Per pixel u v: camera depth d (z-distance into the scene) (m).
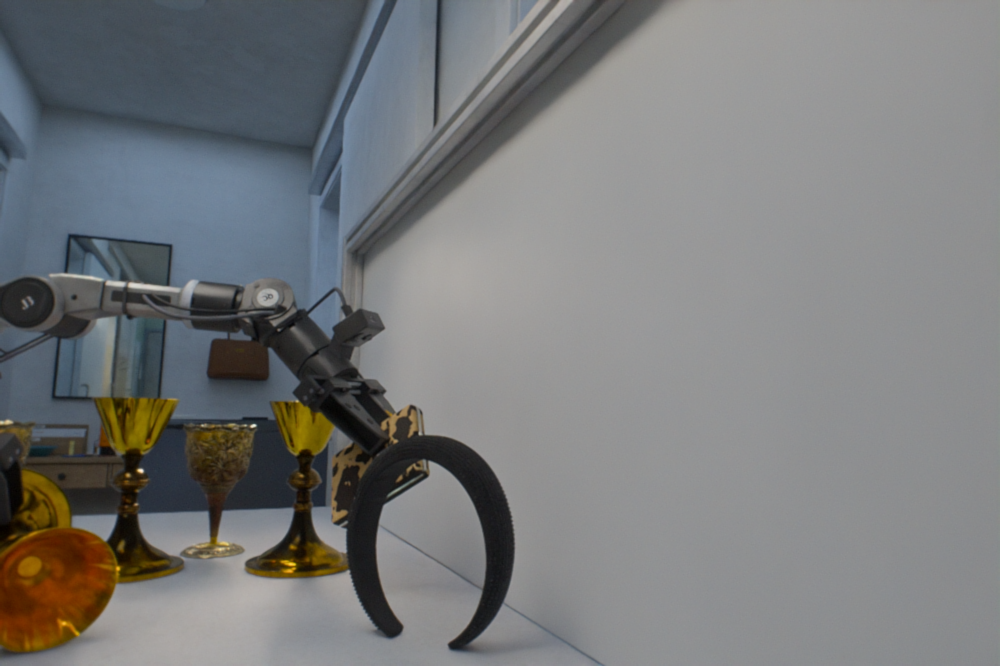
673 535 0.444
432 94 1.437
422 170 0.920
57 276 0.738
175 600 0.663
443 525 0.852
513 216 0.717
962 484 0.278
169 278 3.337
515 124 0.728
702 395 0.428
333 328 0.730
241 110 3.257
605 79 0.562
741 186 0.408
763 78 0.397
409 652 0.529
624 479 0.499
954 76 0.293
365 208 1.869
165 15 2.482
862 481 0.320
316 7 2.421
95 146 3.289
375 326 0.733
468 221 0.843
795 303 0.364
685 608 0.429
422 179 0.980
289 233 3.618
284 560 0.781
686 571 0.430
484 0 1.223
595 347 0.549
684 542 0.434
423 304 0.995
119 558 0.748
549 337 0.623
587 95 0.588
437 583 0.750
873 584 0.312
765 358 0.381
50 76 2.949
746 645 0.380
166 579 0.745
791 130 0.375
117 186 3.309
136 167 3.353
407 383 1.045
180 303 0.749
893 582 0.303
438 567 0.830
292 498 2.259
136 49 2.719
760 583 0.374
